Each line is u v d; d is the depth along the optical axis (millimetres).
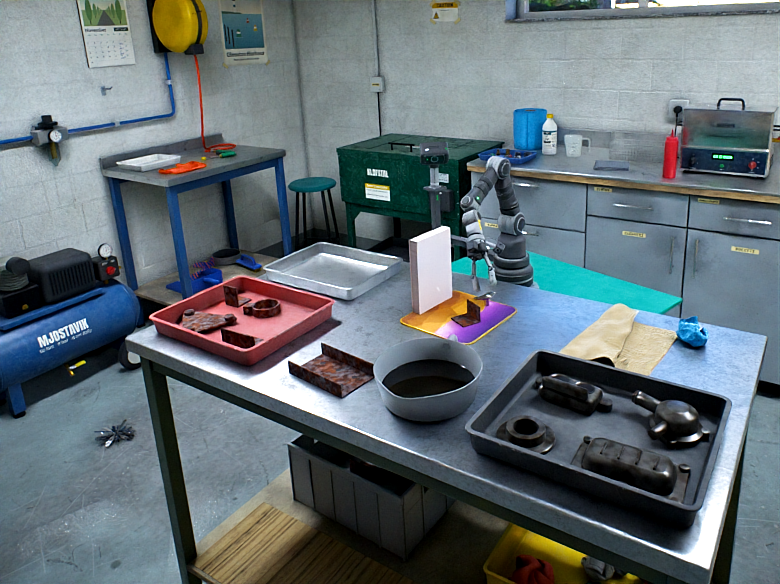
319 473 1767
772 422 2500
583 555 1643
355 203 3633
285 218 3678
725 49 2916
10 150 2887
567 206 2888
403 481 1924
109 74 3238
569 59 3322
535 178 2939
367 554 1674
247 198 4117
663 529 880
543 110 3330
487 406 1099
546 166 2957
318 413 1171
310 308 1588
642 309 1858
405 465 1072
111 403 2788
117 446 2496
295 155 4442
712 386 1211
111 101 3264
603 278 2087
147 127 3454
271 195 4294
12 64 2852
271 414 1289
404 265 1870
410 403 1101
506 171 1762
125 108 3333
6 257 2717
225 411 2700
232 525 1787
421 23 3749
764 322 2552
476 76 3642
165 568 1921
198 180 3142
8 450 2495
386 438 1094
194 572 1645
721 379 1233
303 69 4346
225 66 3842
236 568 1642
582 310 1543
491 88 3609
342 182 3644
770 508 2070
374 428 1122
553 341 1401
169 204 3034
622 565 914
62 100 3056
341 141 4325
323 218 4608
